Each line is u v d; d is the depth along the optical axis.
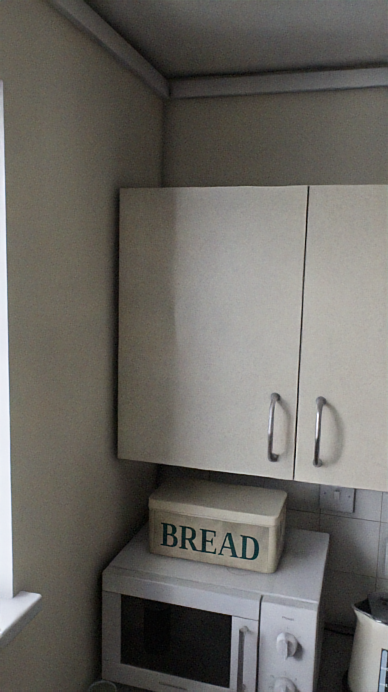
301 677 1.153
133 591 1.238
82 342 1.149
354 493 1.468
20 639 0.999
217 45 1.259
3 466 0.939
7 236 0.891
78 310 1.124
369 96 1.359
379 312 1.117
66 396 1.100
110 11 1.104
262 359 1.194
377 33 1.174
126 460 1.406
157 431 1.281
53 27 0.977
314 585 1.219
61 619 1.138
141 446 1.297
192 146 1.493
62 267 1.056
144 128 1.383
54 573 1.099
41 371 1.009
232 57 1.328
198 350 1.231
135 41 1.248
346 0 1.035
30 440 0.989
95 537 1.264
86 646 1.256
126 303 1.264
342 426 1.164
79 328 1.133
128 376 1.284
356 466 1.166
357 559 1.496
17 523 0.967
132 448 1.304
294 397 1.185
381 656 1.191
